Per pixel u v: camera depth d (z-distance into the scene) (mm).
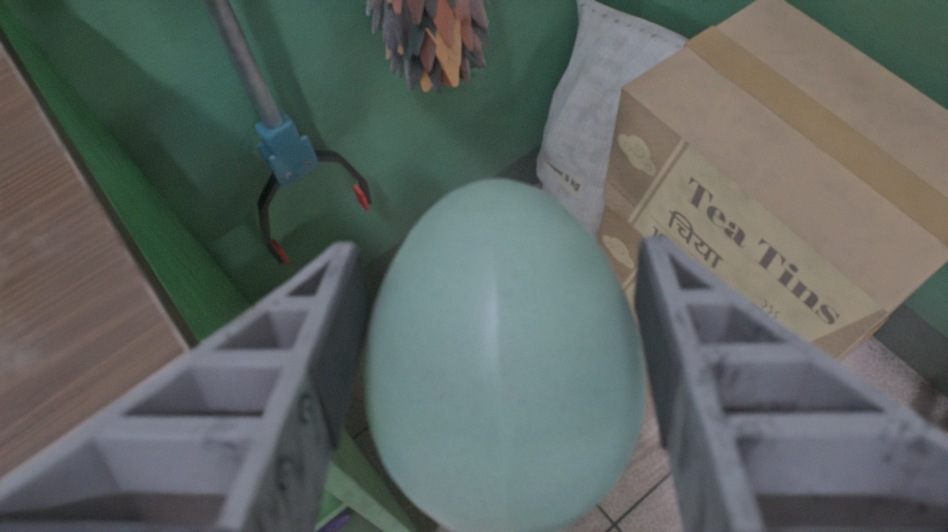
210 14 533
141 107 606
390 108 827
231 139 699
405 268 124
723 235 751
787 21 789
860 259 634
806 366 99
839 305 656
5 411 224
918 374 1019
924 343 972
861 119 711
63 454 90
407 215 1020
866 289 619
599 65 901
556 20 923
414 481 126
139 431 93
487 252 116
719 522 81
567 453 118
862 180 673
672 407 106
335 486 481
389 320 124
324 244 933
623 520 944
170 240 439
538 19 895
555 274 116
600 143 952
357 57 734
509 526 126
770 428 87
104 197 284
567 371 115
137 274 247
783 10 798
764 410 105
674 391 104
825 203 665
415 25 608
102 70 558
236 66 584
